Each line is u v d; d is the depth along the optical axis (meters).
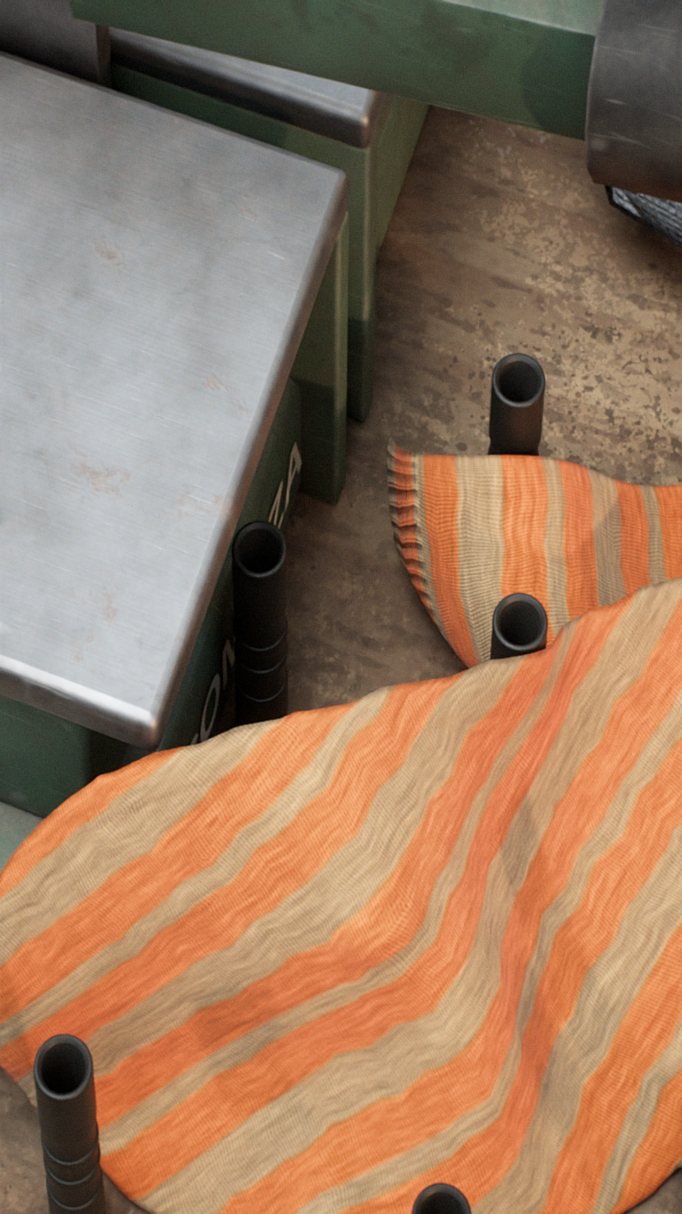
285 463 0.656
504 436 0.637
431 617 0.655
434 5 0.582
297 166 0.617
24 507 0.585
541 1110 0.609
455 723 0.593
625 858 0.628
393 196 0.701
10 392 0.595
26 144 0.620
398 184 0.703
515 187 0.712
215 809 0.574
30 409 0.594
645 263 0.703
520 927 0.613
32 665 0.571
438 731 0.590
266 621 0.623
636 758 0.632
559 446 0.683
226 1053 0.603
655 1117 0.615
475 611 0.640
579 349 0.693
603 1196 0.608
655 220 0.686
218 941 0.585
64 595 0.577
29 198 0.614
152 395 0.595
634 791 0.631
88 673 0.570
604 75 0.568
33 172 0.617
